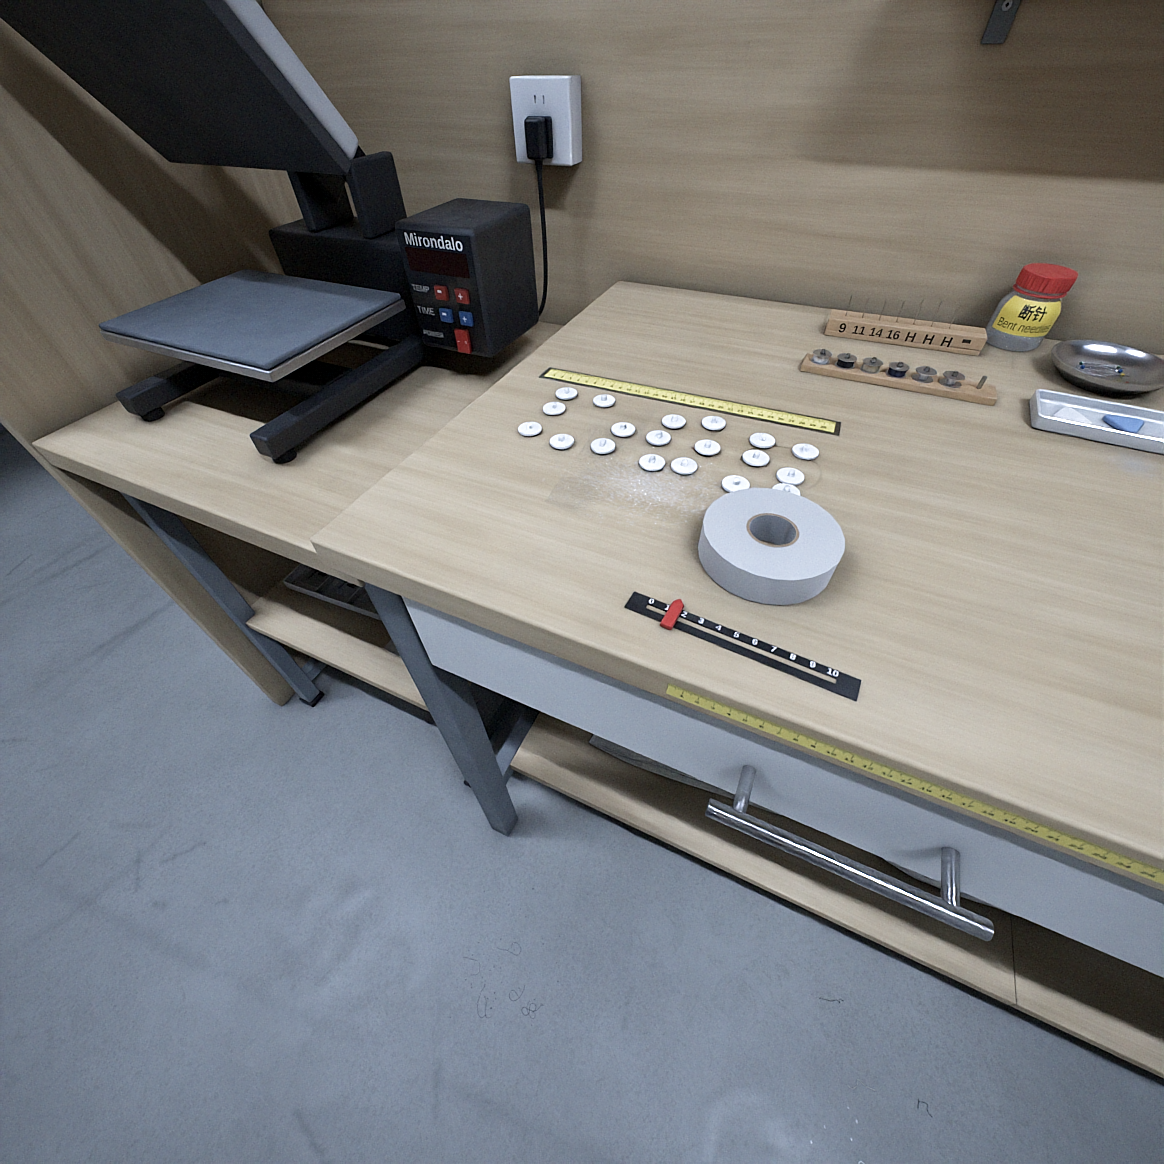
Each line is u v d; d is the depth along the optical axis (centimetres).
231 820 102.6
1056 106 49.3
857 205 60.6
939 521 39.3
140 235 69.7
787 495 37.7
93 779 108.9
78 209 63.4
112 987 84.9
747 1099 74.4
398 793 105.5
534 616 33.9
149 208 69.7
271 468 60.0
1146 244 52.8
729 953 86.2
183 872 96.4
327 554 40.0
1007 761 26.7
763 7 53.0
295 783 107.4
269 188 82.6
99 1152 72.1
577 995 82.9
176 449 63.3
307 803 104.6
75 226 63.6
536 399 53.4
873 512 40.2
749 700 29.4
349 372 67.9
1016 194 54.4
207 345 57.0
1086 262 55.6
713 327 64.8
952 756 26.9
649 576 36.1
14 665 129.3
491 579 36.3
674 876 94.2
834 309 62.8
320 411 62.3
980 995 81.6
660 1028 80.0
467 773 77.9
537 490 43.0
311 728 115.8
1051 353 54.3
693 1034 79.4
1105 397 51.2
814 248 65.2
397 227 61.4
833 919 70.3
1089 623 32.5
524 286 70.2
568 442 47.1
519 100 64.9
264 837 100.3
